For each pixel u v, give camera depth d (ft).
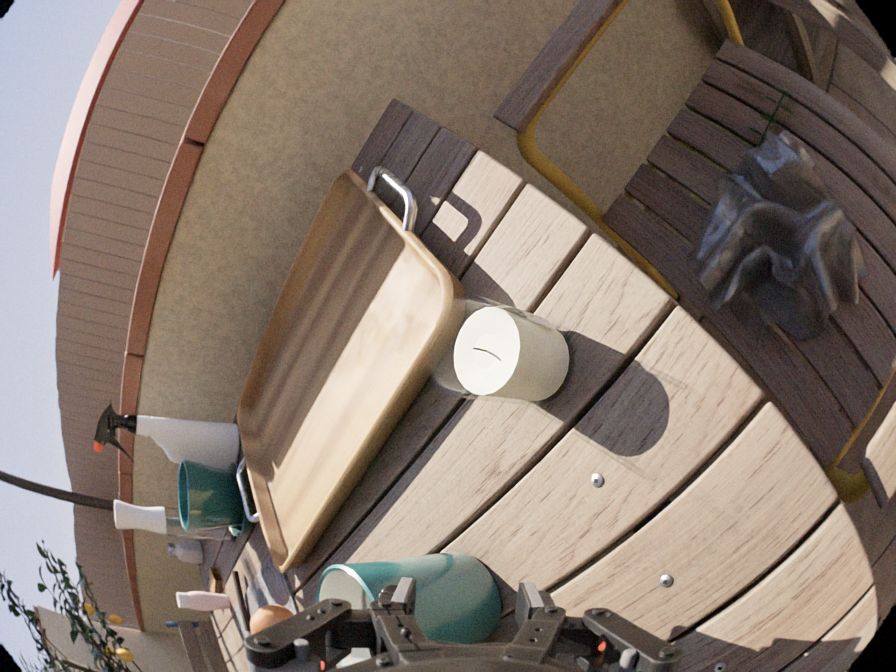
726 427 0.572
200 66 7.225
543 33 1.939
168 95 7.285
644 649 0.311
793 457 0.462
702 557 0.538
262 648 0.306
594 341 0.804
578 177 2.740
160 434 1.981
